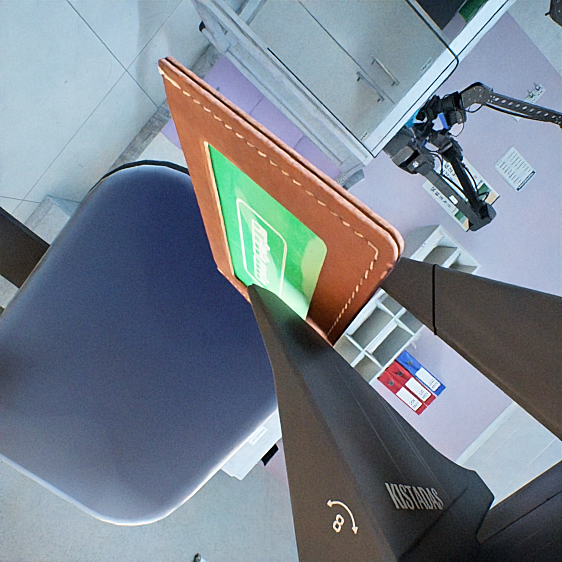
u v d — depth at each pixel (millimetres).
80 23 821
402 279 63
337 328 88
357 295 68
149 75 1174
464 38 814
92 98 1031
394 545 51
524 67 1799
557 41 1695
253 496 1778
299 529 59
